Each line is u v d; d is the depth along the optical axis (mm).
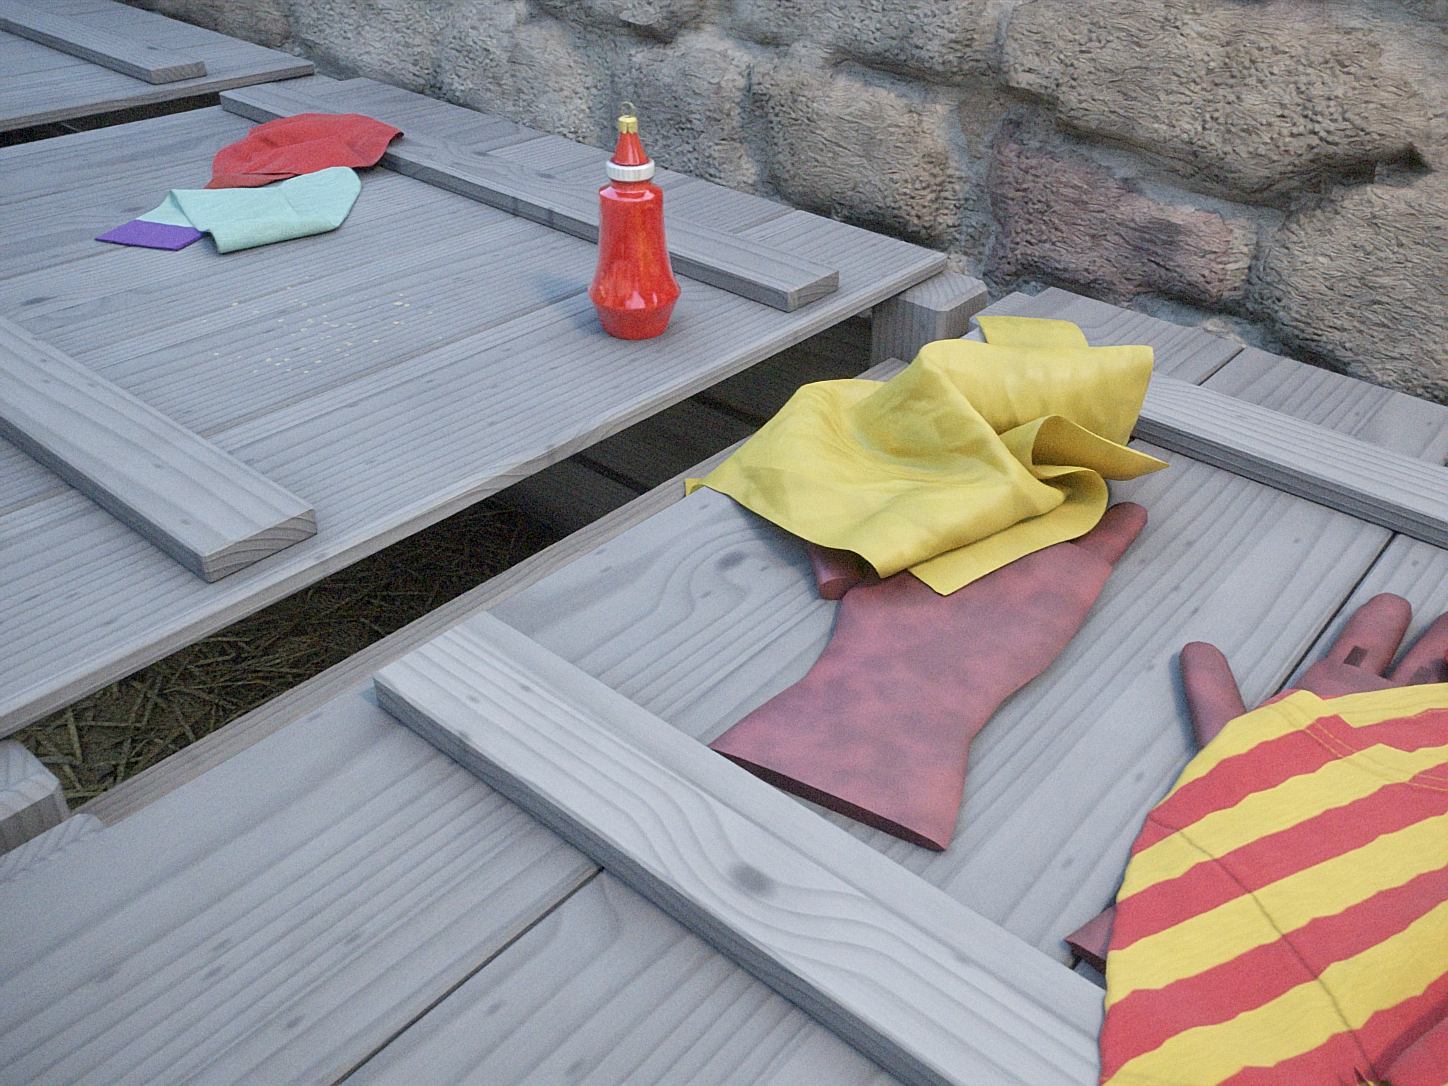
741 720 546
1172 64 961
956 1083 392
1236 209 991
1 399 736
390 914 459
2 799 520
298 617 1238
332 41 1629
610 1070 410
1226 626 624
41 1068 403
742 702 563
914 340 1019
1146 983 427
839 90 1164
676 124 1295
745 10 1214
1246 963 440
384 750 529
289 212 1036
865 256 1029
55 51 1494
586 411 788
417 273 965
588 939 453
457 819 499
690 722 551
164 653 593
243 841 485
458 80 1489
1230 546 685
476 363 839
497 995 432
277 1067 406
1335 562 676
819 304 943
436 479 713
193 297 912
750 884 454
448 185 1123
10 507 674
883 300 1023
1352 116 896
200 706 1121
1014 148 1089
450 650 559
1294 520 710
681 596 628
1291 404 832
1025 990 420
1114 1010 412
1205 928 452
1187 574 661
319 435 750
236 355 836
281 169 1141
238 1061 408
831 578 625
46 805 530
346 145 1166
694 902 448
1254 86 933
